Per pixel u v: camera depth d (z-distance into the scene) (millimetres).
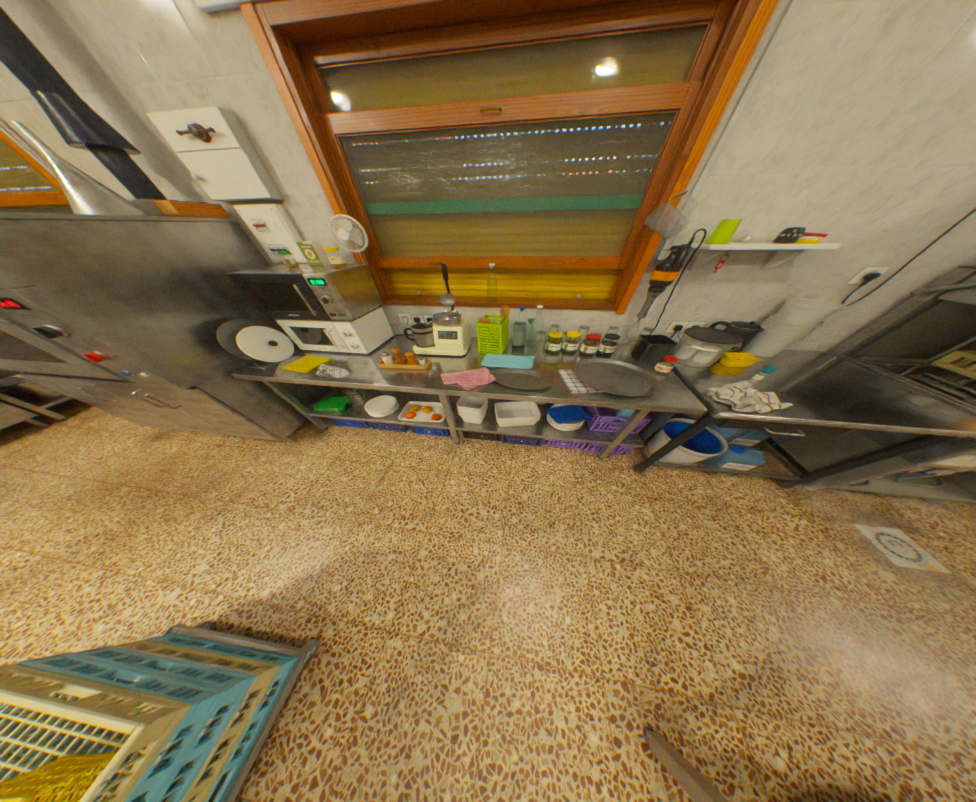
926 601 945
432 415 1528
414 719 735
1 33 718
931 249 935
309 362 1266
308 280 1007
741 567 1047
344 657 843
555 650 850
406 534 1179
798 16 612
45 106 815
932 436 887
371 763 675
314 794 639
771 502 1288
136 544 1159
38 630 912
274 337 1275
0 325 841
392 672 813
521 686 784
